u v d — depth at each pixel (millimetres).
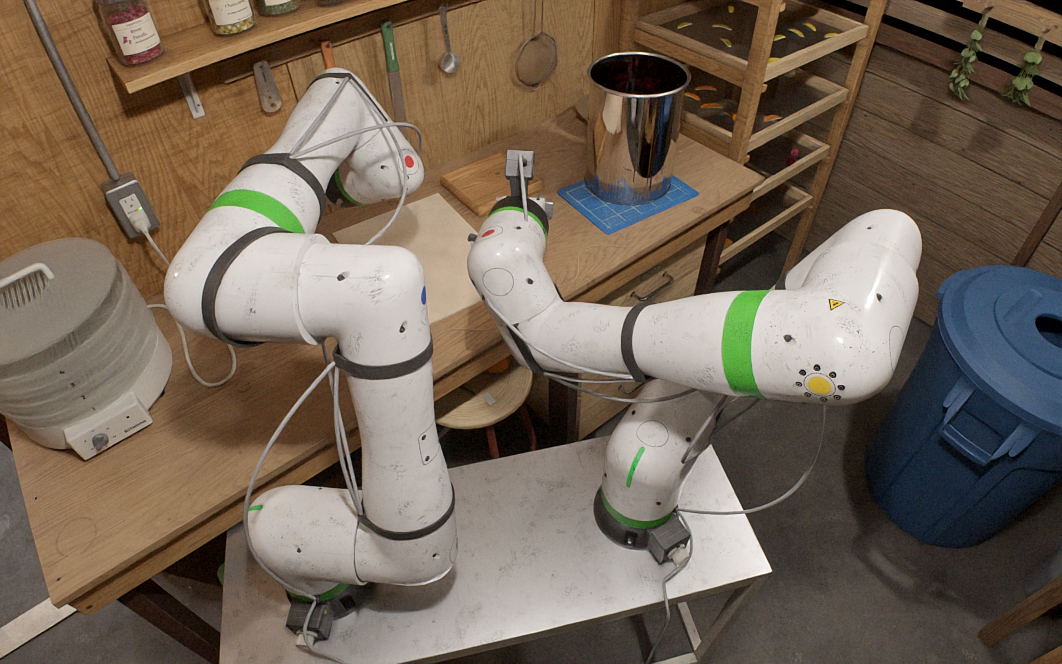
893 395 2235
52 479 1050
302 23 1079
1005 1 1580
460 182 1621
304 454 1093
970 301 1509
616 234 1477
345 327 650
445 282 1369
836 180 2461
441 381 1264
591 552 1080
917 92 2033
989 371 1382
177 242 1337
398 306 643
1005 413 1370
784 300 646
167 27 1073
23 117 994
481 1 1474
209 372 1213
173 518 1002
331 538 845
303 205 757
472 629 996
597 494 1140
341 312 638
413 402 717
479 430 2170
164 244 1319
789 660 1643
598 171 1521
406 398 707
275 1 1080
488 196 1576
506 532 1108
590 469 1190
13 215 1074
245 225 678
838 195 2488
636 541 1065
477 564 1069
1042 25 1533
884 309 605
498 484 1172
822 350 598
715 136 1790
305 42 1248
